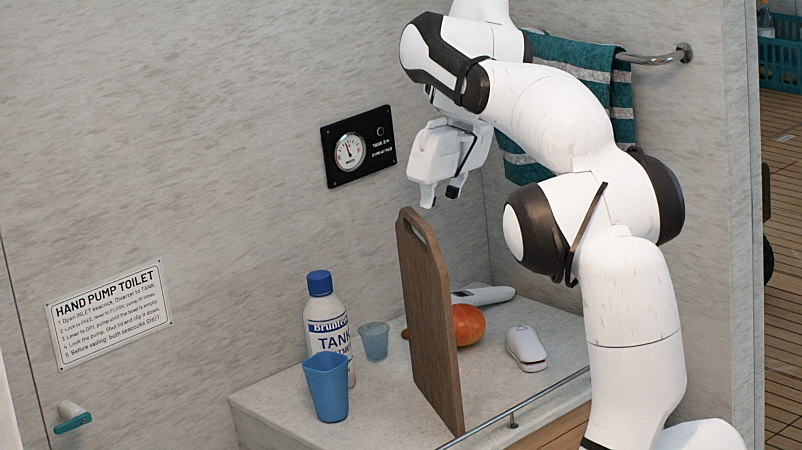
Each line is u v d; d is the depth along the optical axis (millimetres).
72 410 2172
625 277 1595
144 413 2312
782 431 3628
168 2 2177
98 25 2106
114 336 2241
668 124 2301
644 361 1610
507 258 2724
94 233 2180
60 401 2202
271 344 2456
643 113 2336
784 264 4582
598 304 1614
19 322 2132
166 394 2333
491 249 2752
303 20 2352
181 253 2294
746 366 2395
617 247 1613
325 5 2375
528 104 1733
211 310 2358
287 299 2458
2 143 2044
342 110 2447
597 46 2267
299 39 2355
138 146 2199
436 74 1898
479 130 2149
